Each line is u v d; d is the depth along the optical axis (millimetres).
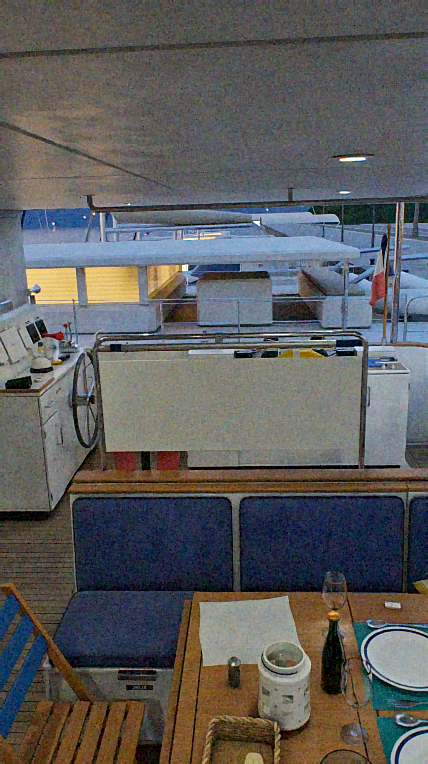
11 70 462
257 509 2567
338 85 554
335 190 3072
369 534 2547
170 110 654
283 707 1496
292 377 2625
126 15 346
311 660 1772
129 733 1906
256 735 1495
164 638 2287
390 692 1644
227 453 4798
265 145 1008
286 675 1487
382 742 1489
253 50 428
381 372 4560
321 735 1516
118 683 2272
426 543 2535
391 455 4729
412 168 1664
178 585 2641
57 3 324
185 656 1805
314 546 2567
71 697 2300
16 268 5066
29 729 1933
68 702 2037
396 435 4684
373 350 4935
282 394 2648
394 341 5229
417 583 2469
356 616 1959
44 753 1844
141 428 2724
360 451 2697
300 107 661
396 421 4654
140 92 557
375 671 1693
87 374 5150
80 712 1994
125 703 2025
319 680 1695
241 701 1630
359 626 1909
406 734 1486
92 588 2662
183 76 499
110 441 2749
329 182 2267
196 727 1551
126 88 538
